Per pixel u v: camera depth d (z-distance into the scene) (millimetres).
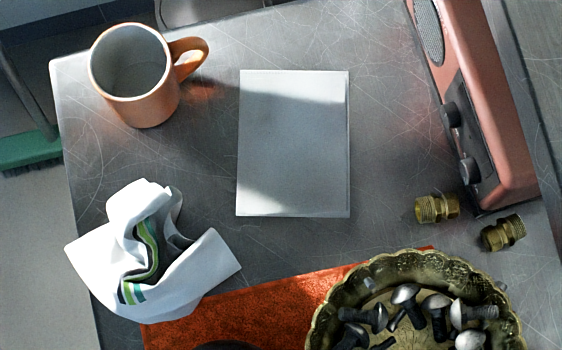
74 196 862
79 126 878
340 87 882
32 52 1910
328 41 895
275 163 862
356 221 853
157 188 789
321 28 899
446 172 863
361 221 853
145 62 885
